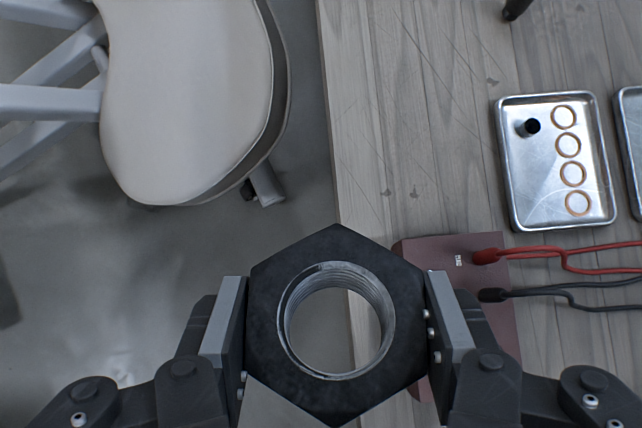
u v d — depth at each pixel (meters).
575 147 0.495
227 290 0.147
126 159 0.903
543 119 0.497
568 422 0.107
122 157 0.906
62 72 1.072
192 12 0.848
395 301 0.146
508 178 0.475
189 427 0.095
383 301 0.148
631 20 0.523
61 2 1.000
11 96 0.838
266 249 1.368
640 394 0.465
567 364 0.466
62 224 1.353
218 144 0.842
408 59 0.505
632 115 0.502
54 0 0.990
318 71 1.452
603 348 0.470
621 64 0.515
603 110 0.506
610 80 0.511
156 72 0.874
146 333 1.321
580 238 0.485
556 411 0.109
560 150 0.491
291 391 0.138
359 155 0.488
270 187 1.246
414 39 0.508
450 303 0.138
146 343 1.317
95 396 0.109
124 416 0.112
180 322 1.329
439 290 0.144
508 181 0.475
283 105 0.862
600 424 0.099
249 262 1.361
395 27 0.510
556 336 0.470
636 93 0.503
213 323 0.133
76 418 0.103
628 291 0.479
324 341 1.338
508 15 0.503
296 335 1.337
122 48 0.900
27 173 1.370
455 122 0.497
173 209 1.373
